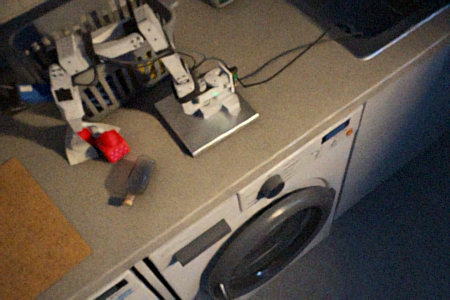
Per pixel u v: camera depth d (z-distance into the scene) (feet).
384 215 5.777
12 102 2.268
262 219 3.415
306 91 3.043
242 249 3.434
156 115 3.001
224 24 3.410
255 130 2.900
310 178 3.719
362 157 4.209
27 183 2.770
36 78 2.594
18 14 3.111
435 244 5.550
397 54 3.172
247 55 3.236
